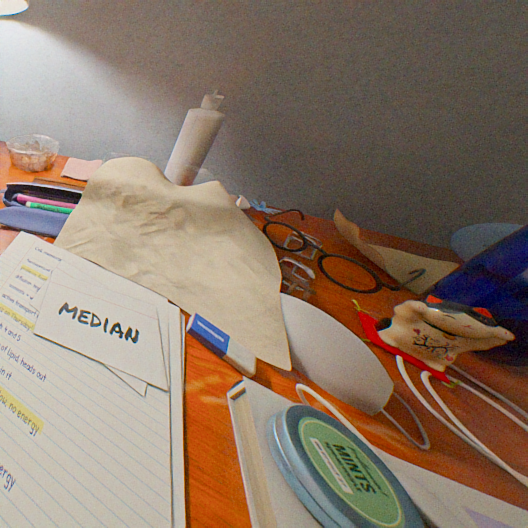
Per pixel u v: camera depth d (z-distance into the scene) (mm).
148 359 203
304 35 400
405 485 126
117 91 582
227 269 281
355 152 433
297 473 125
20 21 620
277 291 234
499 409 189
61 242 331
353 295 281
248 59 446
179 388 188
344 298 276
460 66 343
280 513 123
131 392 183
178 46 487
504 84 333
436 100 366
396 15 349
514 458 166
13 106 750
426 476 136
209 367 206
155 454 155
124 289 266
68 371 194
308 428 136
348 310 262
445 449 168
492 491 152
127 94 574
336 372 191
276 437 139
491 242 317
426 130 383
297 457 126
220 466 155
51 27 589
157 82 533
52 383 186
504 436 176
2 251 314
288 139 469
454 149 378
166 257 318
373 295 282
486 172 373
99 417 170
